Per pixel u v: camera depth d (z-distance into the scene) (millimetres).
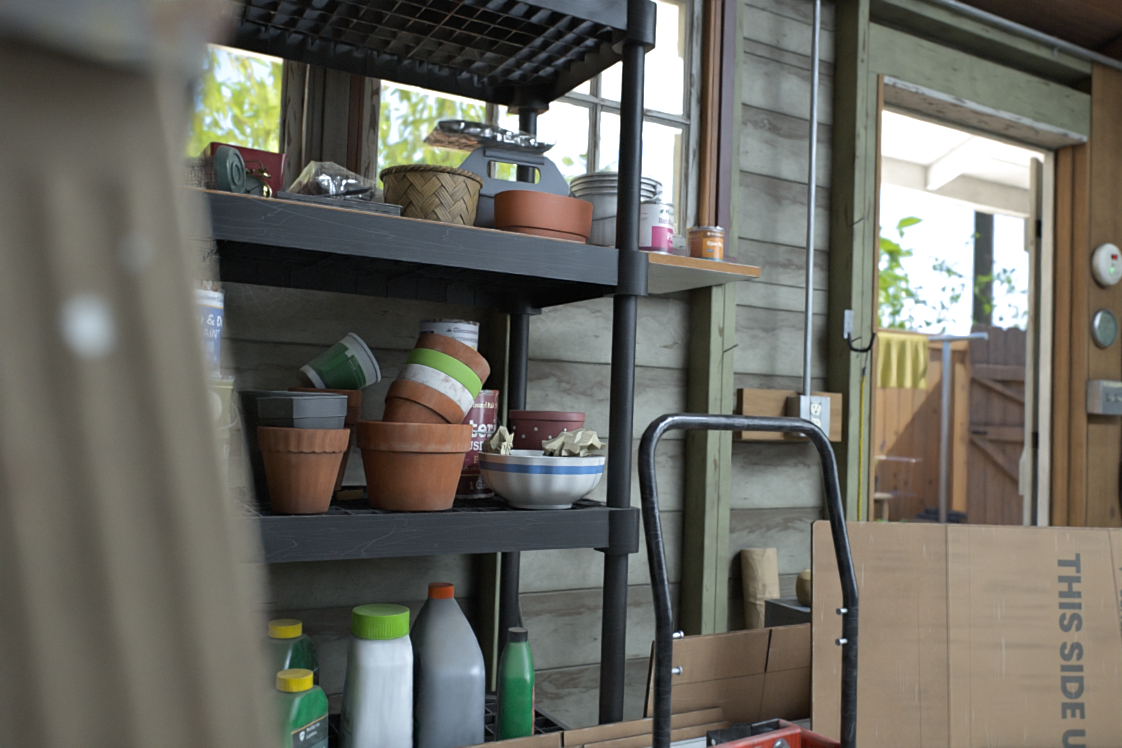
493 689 1926
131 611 176
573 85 1790
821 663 1435
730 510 2358
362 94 1809
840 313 2490
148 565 178
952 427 7115
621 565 1494
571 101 2087
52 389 174
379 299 1913
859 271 2470
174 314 184
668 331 2270
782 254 2456
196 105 228
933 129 3509
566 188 1771
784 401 2326
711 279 1782
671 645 1016
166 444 180
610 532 1470
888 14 2623
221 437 186
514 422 1641
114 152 181
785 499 2445
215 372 186
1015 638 1471
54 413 173
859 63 2485
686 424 1103
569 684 2116
